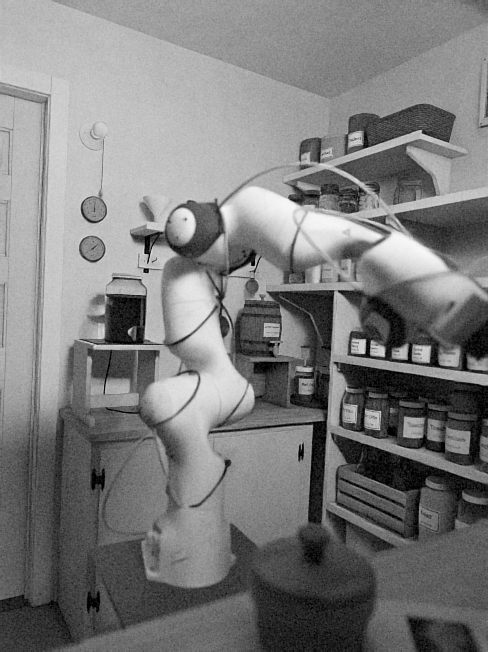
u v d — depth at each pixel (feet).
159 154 7.317
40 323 6.578
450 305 2.088
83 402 6.043
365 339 6.804
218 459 3.188
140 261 7.187
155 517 6.008
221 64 7.772
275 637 1.620
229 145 7.921
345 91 8.605
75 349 6.431
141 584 3.085
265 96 8.227
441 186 6.724
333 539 7.183
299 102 8.596
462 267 6.641
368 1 6.136
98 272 6.941
